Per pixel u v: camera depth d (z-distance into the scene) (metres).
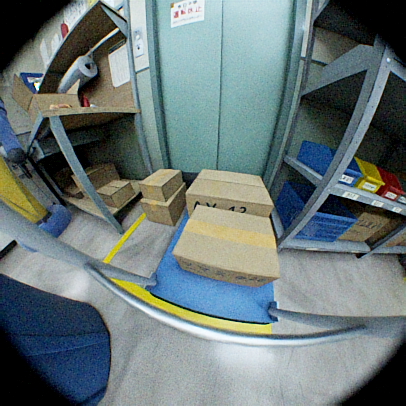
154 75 0.414
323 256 0.488
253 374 0.152
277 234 0.535
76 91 0.292
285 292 0.379
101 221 0.731
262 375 0.144
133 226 0.714
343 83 0.129
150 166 0.852
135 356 0.184
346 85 0.129
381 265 0.300
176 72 0.423
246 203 0.399
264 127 0.551
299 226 0.374
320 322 0.081
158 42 0.300
